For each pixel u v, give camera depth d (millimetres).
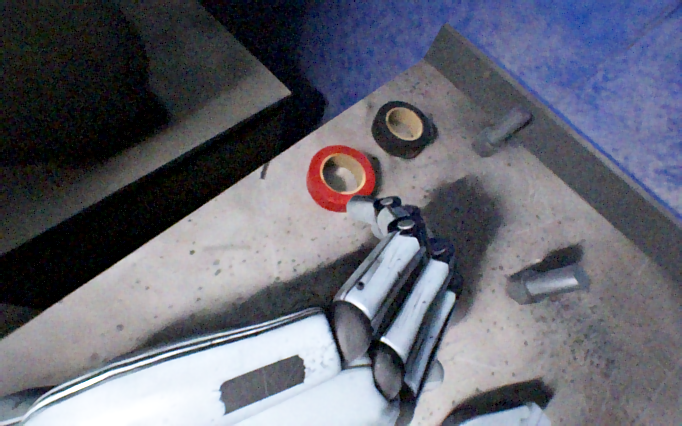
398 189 315
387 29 452
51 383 187
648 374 303
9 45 199
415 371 113
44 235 308
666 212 336
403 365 96
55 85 237
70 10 214
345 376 85
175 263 232
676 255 350
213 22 476
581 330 304
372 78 526
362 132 334
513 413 223
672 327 337
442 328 138
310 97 677
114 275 218
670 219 333
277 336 78
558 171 383
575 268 246
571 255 341
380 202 144
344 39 517
